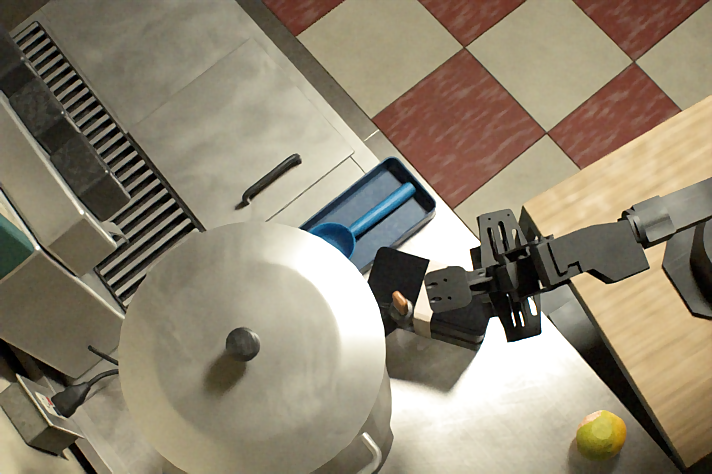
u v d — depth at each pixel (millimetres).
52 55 1744
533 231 1715
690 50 2667
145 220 1617
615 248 1130
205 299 1054
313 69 1718
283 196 1638
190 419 1022
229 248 1074
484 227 1241
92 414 1581
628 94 2643
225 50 1726
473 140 2636
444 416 1544
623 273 1128
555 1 2732
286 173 1649
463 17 2736
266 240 1076
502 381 1553
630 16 2706
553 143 2619
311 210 1637
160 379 1035
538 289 1181
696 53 2663
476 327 1457
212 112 1688
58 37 1759
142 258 1599
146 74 1724
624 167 1635
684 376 1535
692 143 1639
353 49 2732
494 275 1197
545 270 1126
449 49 2713
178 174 1661
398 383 1563
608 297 1579
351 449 1116
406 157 2636
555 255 1124
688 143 1639
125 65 1732
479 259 1275
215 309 1050
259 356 1032
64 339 1434
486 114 2654
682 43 2674
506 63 2690
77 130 1320
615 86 2652
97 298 1409
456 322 1461
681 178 1623
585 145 2612
